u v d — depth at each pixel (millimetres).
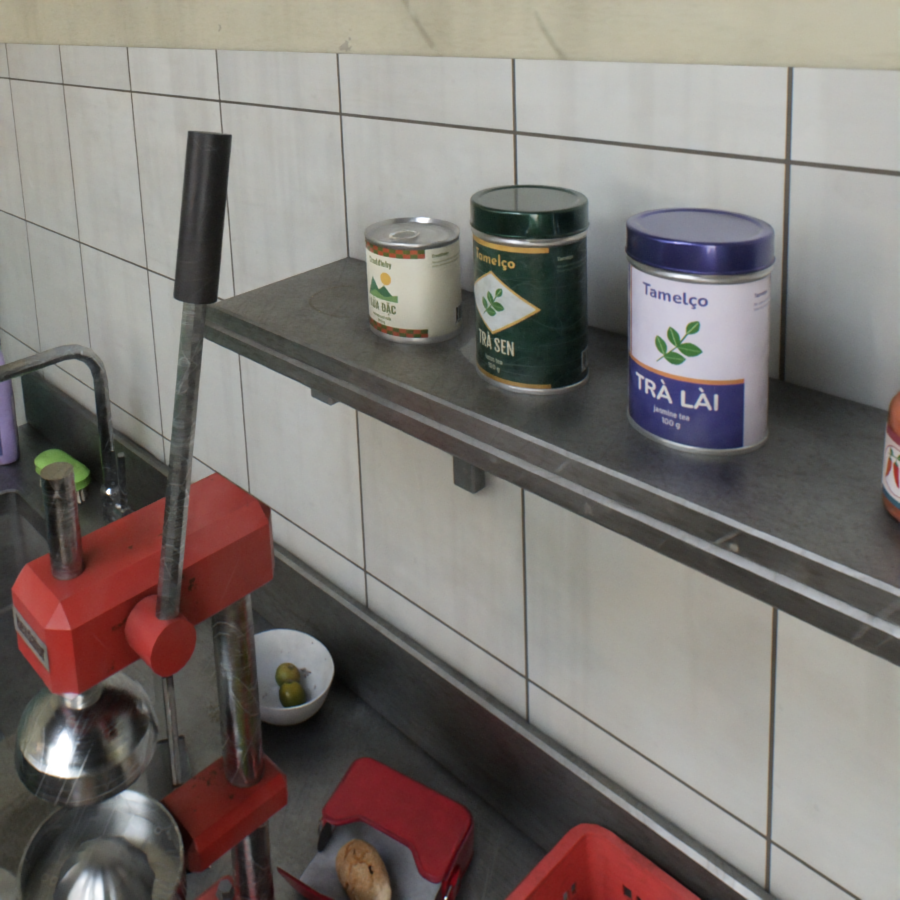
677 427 518
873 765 585
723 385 503
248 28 994
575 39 678
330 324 742
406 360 664
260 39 980
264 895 684
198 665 1059
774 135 573
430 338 689
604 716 750
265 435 1086
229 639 646
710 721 673
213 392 1166
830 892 620
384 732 946
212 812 648
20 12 1468
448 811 814
